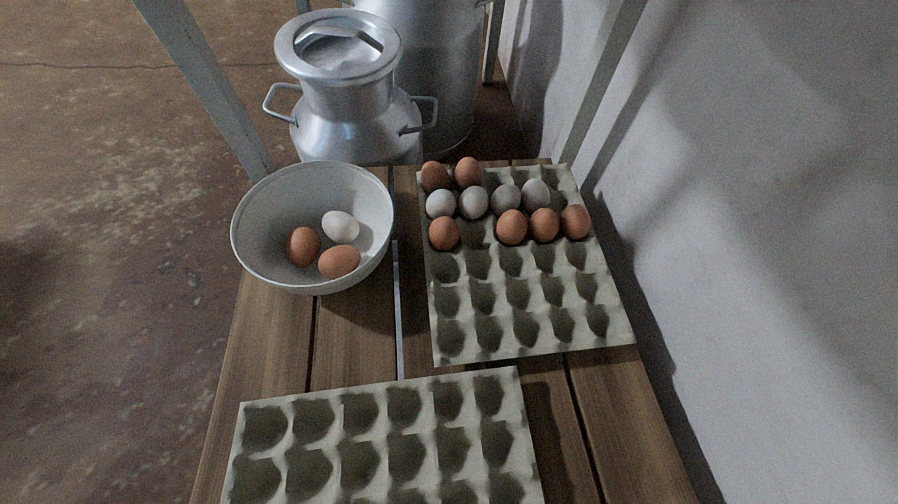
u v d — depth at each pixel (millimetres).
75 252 783
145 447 616
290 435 380
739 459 412
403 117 653
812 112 313
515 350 434
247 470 368
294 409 390
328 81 519
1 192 845
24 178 867
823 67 306
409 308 490
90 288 746
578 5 681
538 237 514
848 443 313
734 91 378
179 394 657
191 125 989
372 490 366
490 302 499
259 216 488
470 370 453
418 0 692
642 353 564
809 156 317
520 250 517
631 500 396
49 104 986
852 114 290
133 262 779
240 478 364
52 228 808
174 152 938
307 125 623
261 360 444
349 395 400
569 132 572
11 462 605
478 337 454
